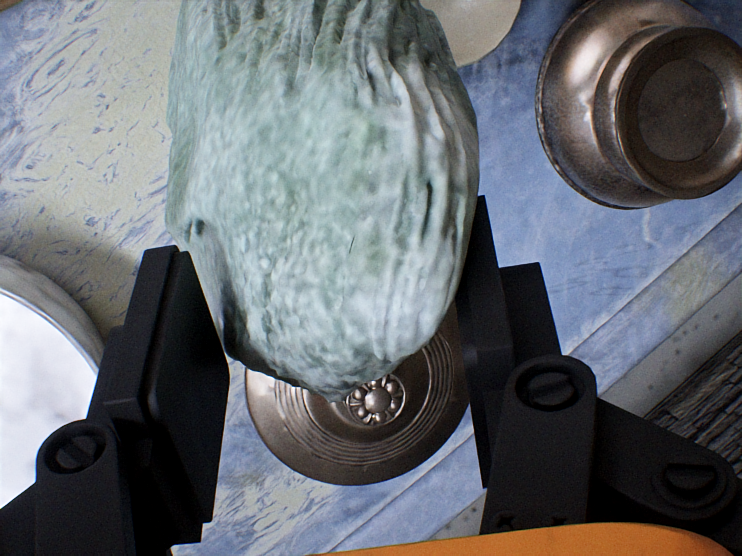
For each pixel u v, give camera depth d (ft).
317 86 0.511
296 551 2.092
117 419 0.469
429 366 1.782
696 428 5.453
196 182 0.594
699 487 0.387
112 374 0.478
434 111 0.489
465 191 0.481
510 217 2.005
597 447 0.423
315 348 0.491
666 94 1.701
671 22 1.733
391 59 0.530
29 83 1.740
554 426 0.413
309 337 0.490
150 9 1.753
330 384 0.510
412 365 1.751
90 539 0.408
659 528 0.338
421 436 1.824
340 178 0.480
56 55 1.737
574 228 2.041
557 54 1.777
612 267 2.083
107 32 1.747
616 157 1.743
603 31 1.731
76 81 1.757
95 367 1.633
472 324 0.467
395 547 0.352
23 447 1.884
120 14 1.744
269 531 2.066
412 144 0.466
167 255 0.551
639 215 2.067
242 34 0.622
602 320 2.110
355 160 0.475
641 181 1.692
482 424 0.479
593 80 1.730
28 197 1.790
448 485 2.111
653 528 0.338
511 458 0.404
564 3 1.916
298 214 0.501
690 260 2.109
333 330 0.478
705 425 5.421
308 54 0.544
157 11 1.756
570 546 0.337
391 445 1.809
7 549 0.435
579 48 1.742
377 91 0.488
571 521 0.372
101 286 1.861
